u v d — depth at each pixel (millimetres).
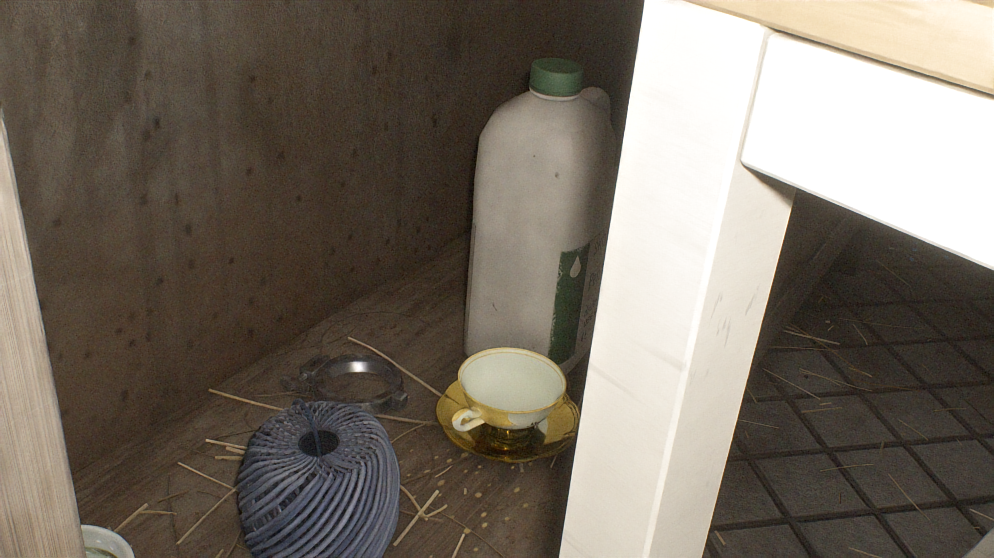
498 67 1125
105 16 655
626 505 314
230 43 758
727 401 305
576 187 798
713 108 244
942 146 204
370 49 910
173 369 826
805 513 1098
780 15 222
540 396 841
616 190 278
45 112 640
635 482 308
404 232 1069
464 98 1084
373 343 936
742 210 259
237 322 877
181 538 697
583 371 924
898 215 216
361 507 632
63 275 696
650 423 294
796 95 227
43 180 656
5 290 221
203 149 771
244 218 839
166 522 711
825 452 1198
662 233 269
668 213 265
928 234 212
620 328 293
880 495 1136
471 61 1070
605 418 310
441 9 988
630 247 280
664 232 268
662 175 263
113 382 772
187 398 853
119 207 718
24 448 241
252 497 634
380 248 1038
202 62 740
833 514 1100
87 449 772
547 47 1213
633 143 268
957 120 200
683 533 327
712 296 268
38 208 660
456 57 1042
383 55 931
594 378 309
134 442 785
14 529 247
